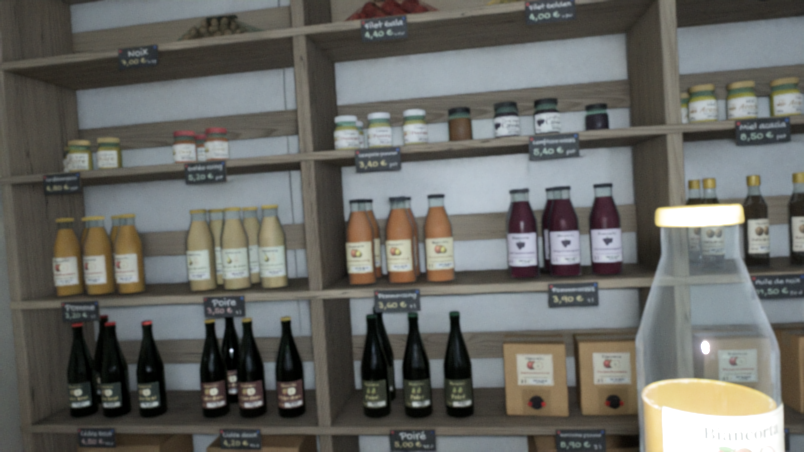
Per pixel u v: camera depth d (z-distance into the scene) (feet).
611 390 5.029
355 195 6.184
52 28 6.298
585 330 5.823
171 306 6.572
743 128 4.532
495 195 5.952
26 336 5.699
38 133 6.014
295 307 6.338
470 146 4.888
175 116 6.476
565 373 5.064
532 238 5.039
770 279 4.542
